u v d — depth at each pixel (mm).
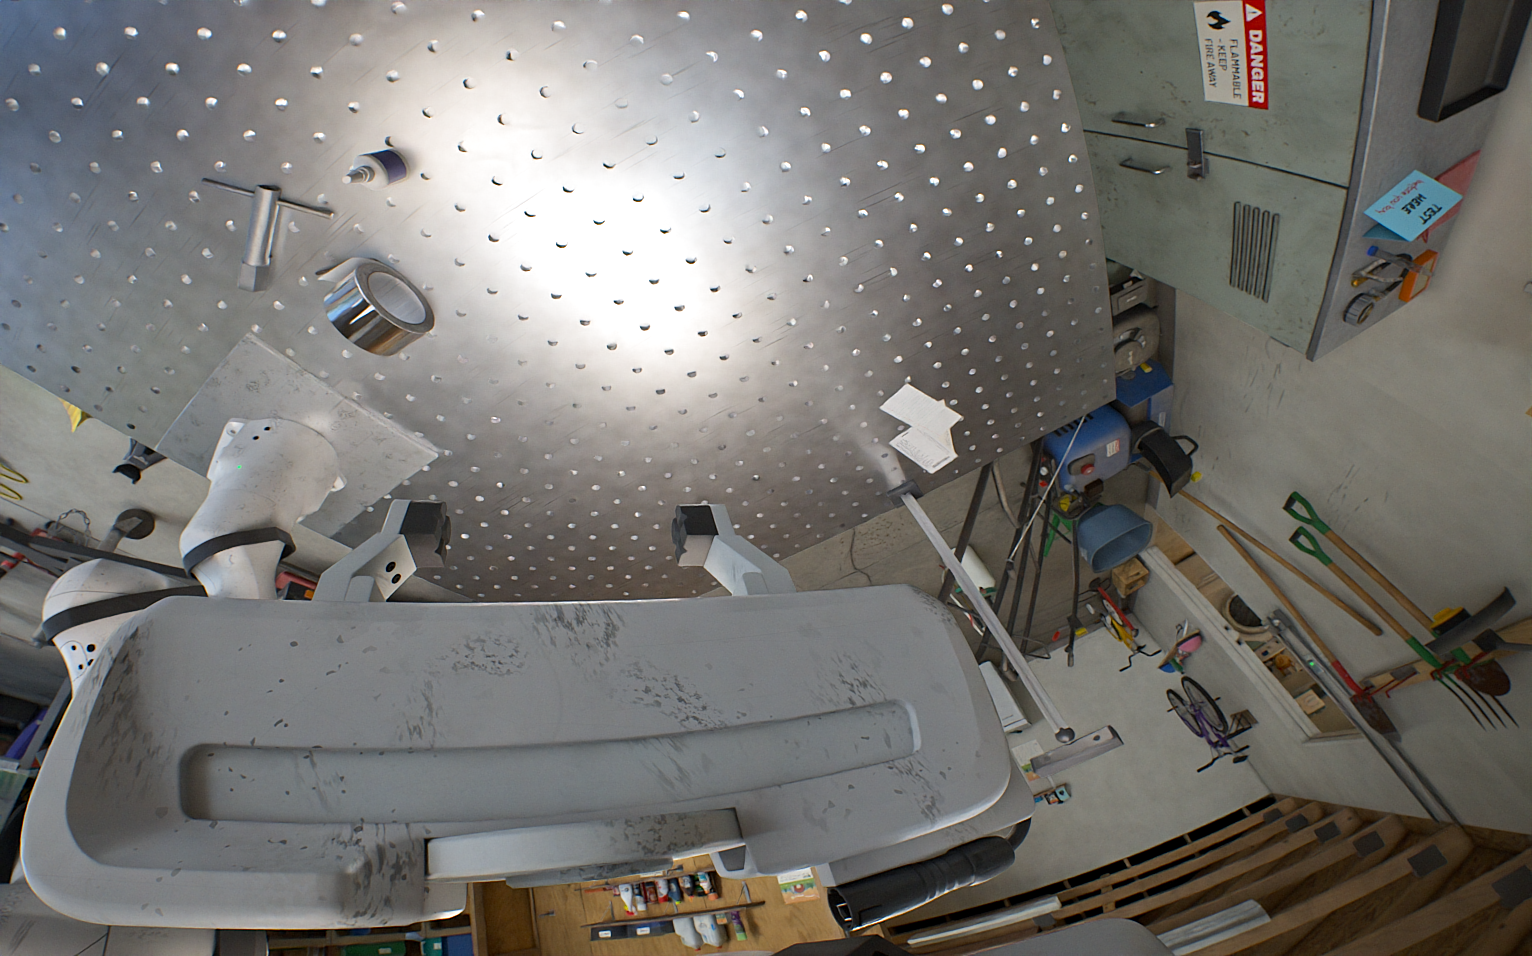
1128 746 4196
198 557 395
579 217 495
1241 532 1937
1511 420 684
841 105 463
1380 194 516
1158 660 4564
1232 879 2623
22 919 106
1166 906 3034
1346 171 507
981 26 411
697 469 830
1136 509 3165
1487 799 1008
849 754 101
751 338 671
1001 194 581
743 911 2808
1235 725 3517
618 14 348
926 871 89
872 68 435
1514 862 775
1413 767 1386
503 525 815
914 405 837
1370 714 1503
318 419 566
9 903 108
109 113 251
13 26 167
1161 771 3895
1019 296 715
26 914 110
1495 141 444
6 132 216
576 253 525
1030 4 395
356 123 353
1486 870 947
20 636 1490
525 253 509
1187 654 3930
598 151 447
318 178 378
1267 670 2821
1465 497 881
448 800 72
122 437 1093
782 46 403
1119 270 1432
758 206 535
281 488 504
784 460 863
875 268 631
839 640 123
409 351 552
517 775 80
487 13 317
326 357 520
